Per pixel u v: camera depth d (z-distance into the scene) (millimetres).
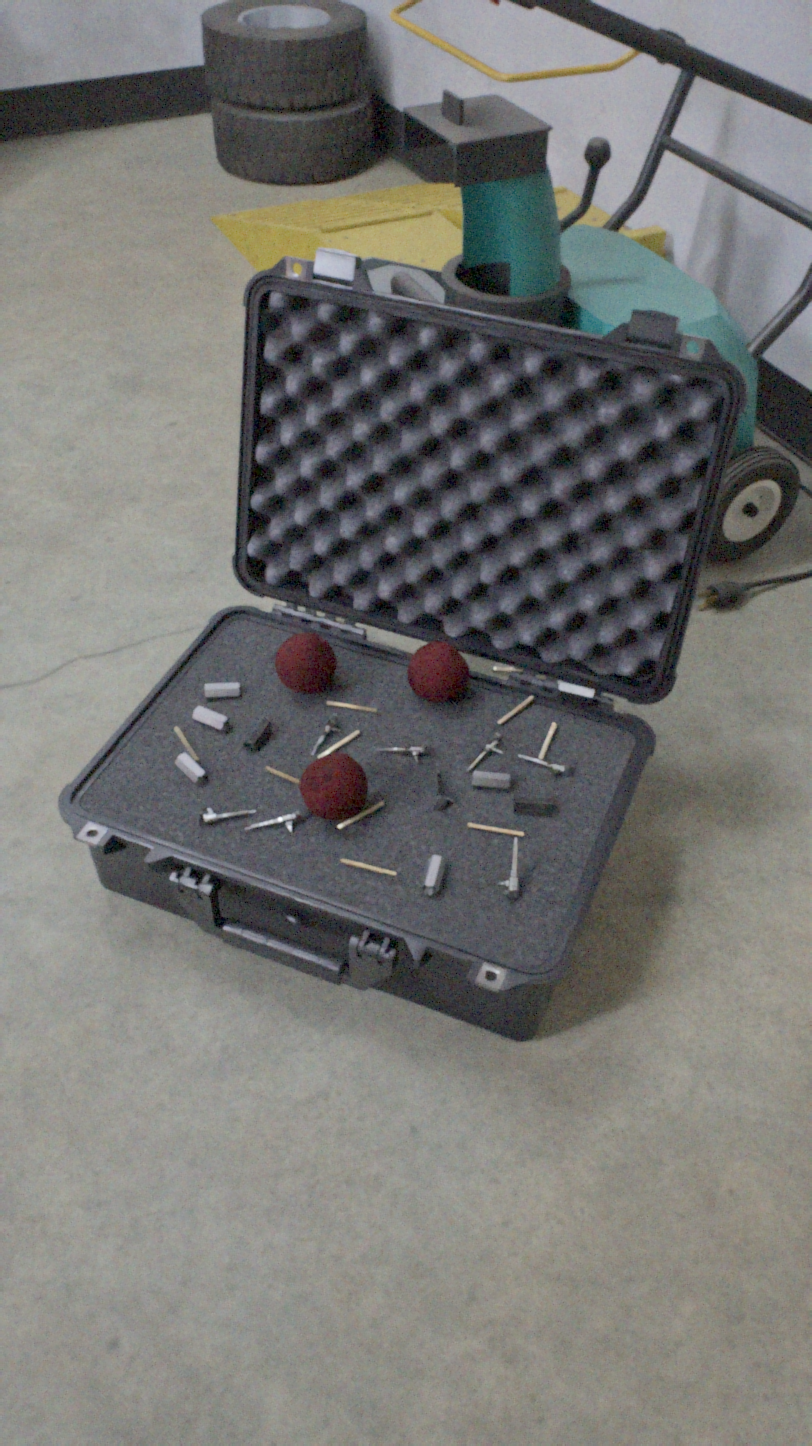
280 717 1142
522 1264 897
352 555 1216
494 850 1028
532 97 2041
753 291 1703
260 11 2401
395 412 1107
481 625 1167
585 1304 877
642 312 993
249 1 2404
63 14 2491
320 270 1078
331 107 2367
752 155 1624
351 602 1228
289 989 1066
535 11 1960
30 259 2158
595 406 1061
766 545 1563
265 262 2083
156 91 2663
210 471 1668
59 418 1763
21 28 2473
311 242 1858
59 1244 902
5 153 2535
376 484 1168
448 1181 942
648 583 1114
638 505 1083
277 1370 842
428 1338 859
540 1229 916
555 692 1167
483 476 1117
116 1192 932
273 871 1008
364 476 1154
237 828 1041
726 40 1603
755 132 1607
